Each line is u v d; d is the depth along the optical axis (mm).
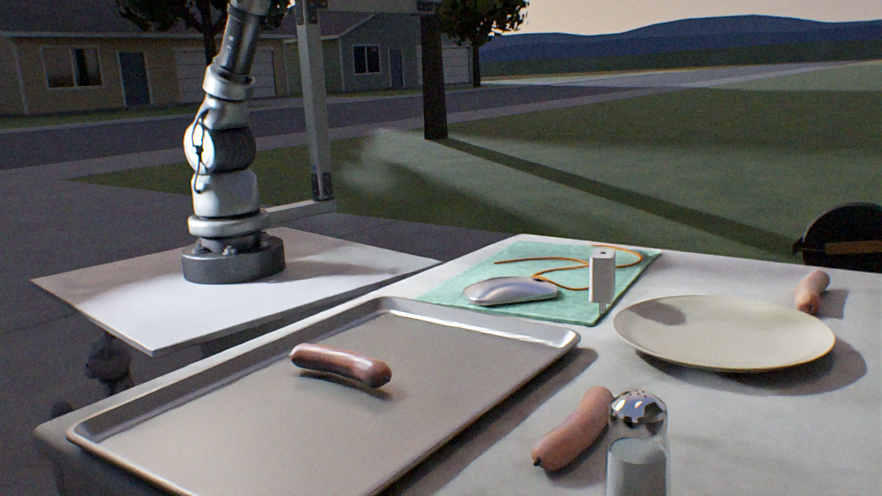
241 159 1184
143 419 604
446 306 803
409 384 647
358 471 510
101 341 2008
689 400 595
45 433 595
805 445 519
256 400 630
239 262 1159
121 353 1997
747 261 985
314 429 573
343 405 612
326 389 645
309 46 1302
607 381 637
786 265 958
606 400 554
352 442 550
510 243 1148
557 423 567
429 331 775
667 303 783
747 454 511
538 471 502
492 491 481
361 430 568
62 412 2032
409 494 482
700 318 759
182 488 470
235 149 1166
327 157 1363
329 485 494
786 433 536
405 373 671
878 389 598
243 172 1204
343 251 1343
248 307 1041
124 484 519
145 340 928
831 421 550
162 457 542
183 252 1199
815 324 697
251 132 1193
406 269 1200
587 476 493
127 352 2031
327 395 633
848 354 670
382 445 544
